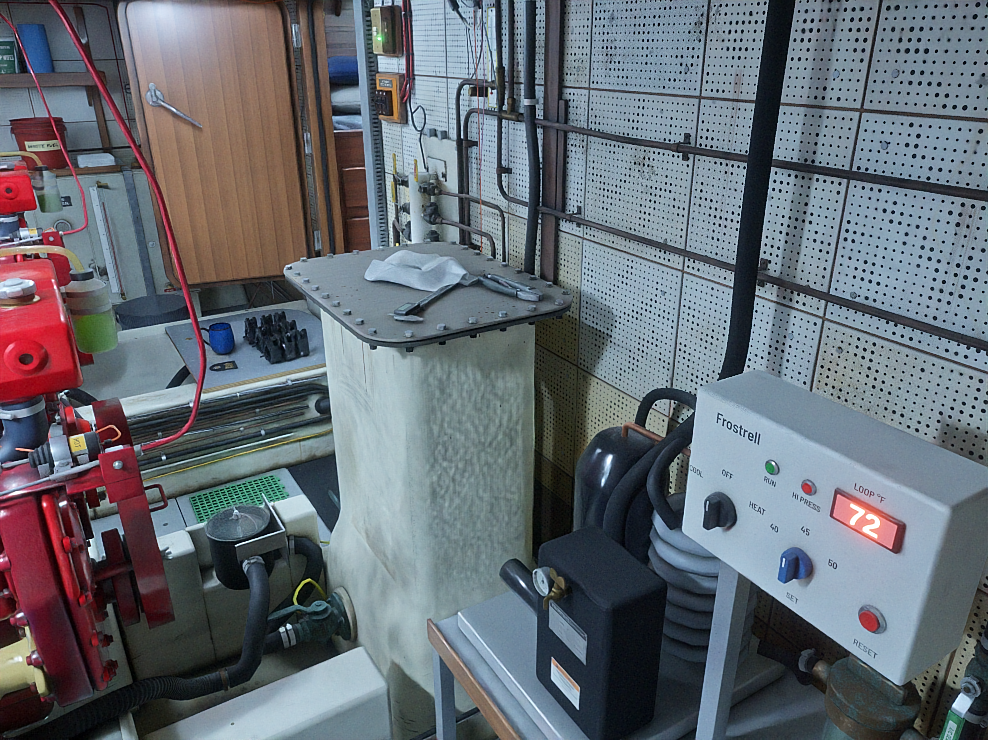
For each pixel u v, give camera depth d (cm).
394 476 155.3
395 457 152.6
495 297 152.6
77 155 396.5
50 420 135.6
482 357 149.3
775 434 76.7
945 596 68.3
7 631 126.9
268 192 296.3
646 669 107.2
